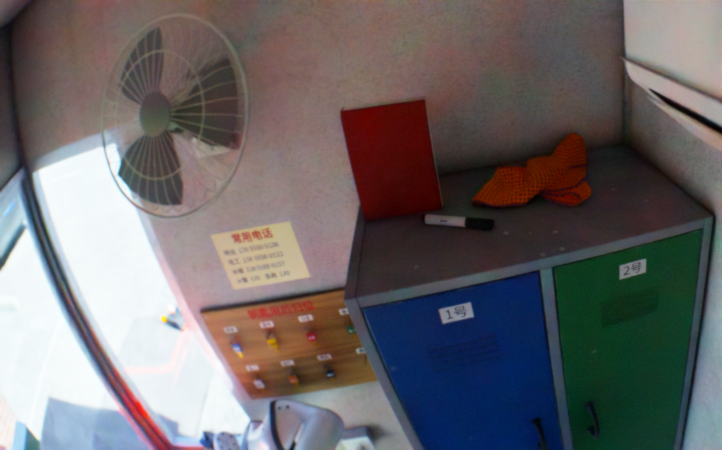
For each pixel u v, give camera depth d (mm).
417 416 683
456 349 664
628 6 566
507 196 820
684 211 807
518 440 811
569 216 788
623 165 988
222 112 551
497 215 786
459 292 631
